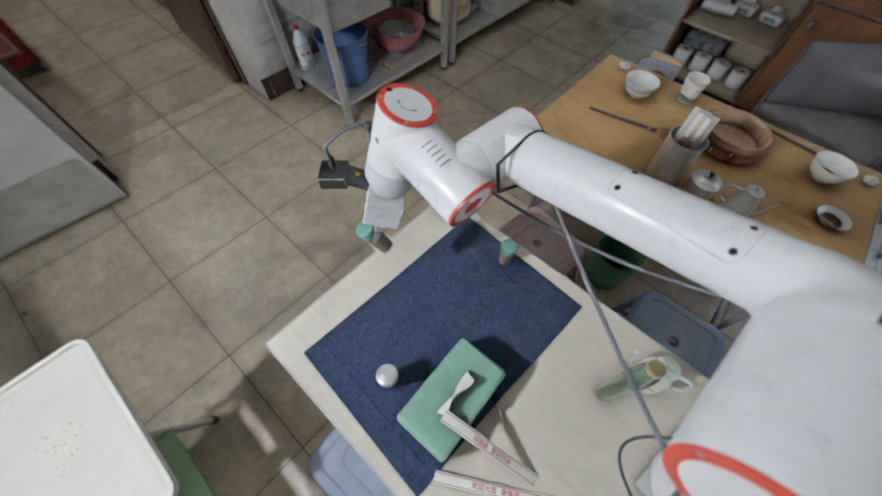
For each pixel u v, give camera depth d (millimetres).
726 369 264
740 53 2611
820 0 1875
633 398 765
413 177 457
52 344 1478
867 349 224
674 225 345
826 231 1024
